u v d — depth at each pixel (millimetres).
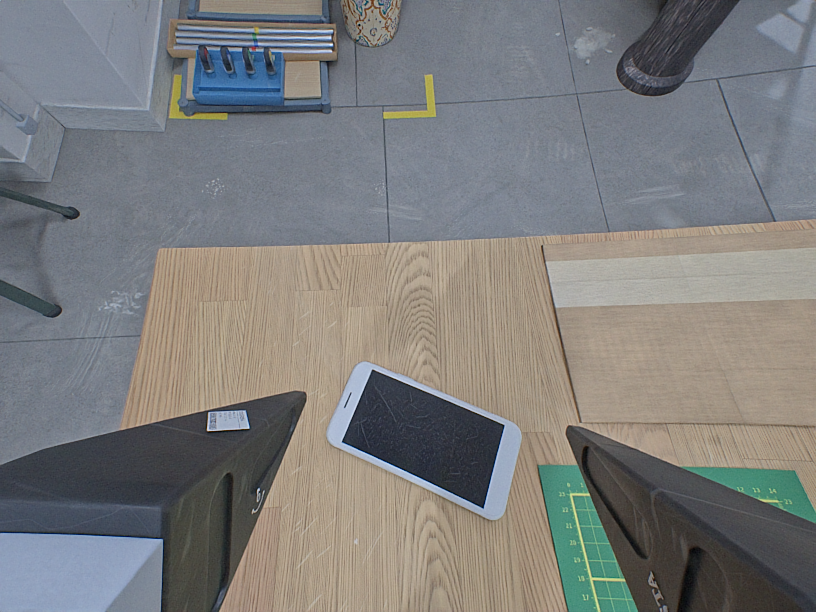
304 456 321
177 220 1321
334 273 379
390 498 310
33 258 1267
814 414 332
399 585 292
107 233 1301
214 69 1479
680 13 1320
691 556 63
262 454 82
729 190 1358
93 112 1376
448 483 305
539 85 1530
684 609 65
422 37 1619
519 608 289
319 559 297
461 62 1573
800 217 1319
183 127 1455
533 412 333
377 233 1308
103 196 1349
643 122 1461
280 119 1475
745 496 74
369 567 295
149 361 349
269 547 300
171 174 1384
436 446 314
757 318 359
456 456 312
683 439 328
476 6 1673
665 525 68
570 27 1626
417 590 291
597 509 88
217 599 70
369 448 313
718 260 379
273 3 1630
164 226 1312
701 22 1310
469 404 327
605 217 1327
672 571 66
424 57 1583
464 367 346
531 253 387
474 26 1636
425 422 320
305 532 303
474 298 370
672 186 1366
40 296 1224
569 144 1434
